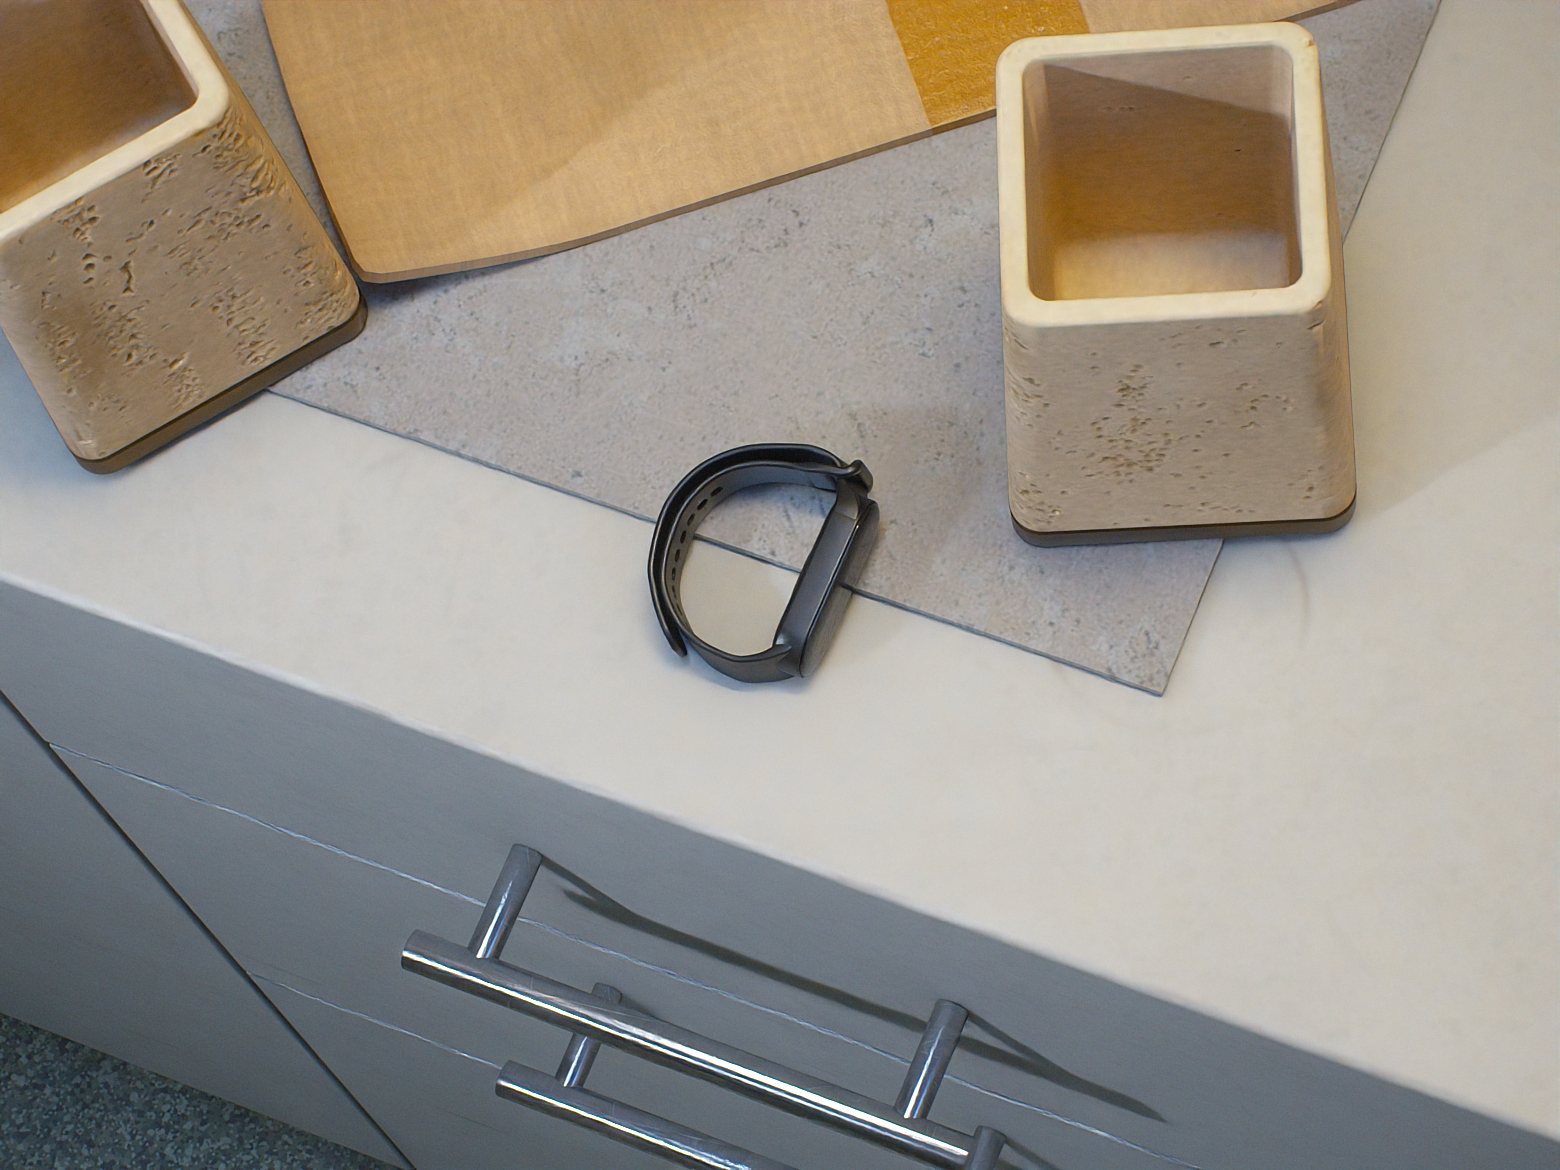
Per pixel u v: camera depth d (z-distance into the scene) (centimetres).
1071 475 101.7
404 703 106.8
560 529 107.9
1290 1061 102.4
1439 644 104.0
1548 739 102.8
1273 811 103.0
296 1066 171.8
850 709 105.2
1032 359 96.3
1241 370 96.7
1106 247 105.6
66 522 109.7
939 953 110.8
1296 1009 101.2
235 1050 174.3
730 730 105.4
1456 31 109.8
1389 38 109.6
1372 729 103.4
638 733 105.7
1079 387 97.5
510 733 106.1
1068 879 103.0
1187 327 94.8
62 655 119.4
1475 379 106.3
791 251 109.5
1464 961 101.1
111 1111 198.5
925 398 107.6
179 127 99.1
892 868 103.6
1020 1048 117.2
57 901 157.9
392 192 110.3
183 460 109.9
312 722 110.3
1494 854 101.9
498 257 109.6
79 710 125.3
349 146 111.2
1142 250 105.5
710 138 110.5
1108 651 104.6
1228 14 109.9
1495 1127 100.4
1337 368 97.6
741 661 104.3
